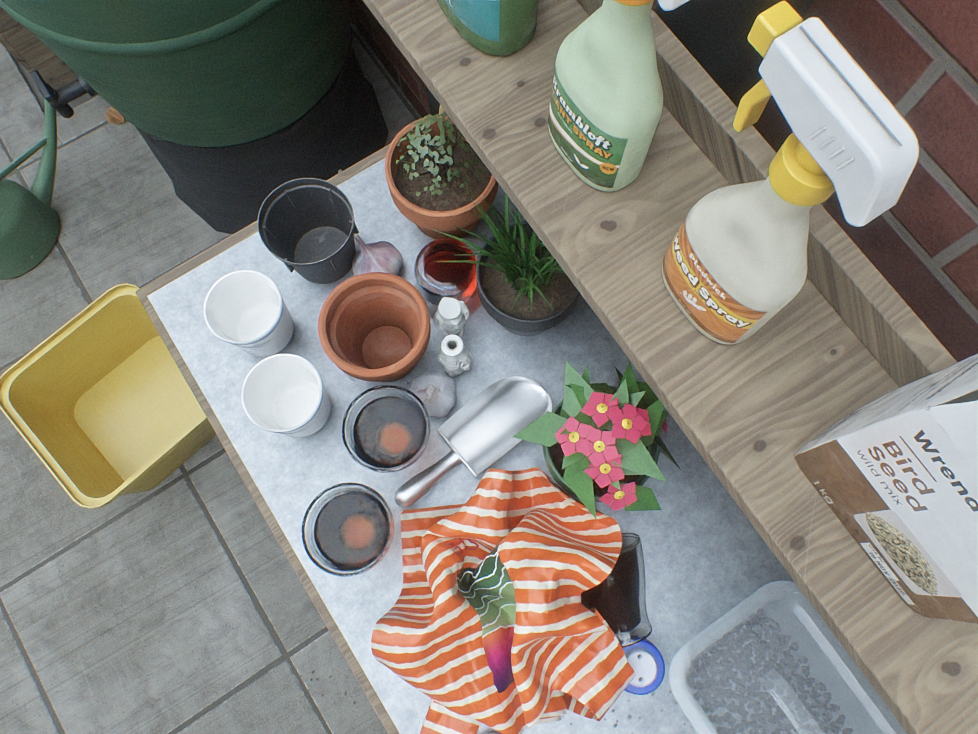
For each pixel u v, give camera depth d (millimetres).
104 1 1020
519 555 659
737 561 762
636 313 516
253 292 794
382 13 582
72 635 1559
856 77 307
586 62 446
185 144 1424
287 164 1563
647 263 526
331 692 1528
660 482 783
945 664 455
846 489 445
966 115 532
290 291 841
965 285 623
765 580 757
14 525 1620
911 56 545
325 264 774
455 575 696
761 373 504
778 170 351
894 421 362
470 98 562
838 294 501
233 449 796
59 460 1481
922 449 355
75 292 1761
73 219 1812
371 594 755
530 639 634
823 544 474
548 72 567
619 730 721
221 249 857
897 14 535
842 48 310
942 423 333
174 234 1801
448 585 680
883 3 540
